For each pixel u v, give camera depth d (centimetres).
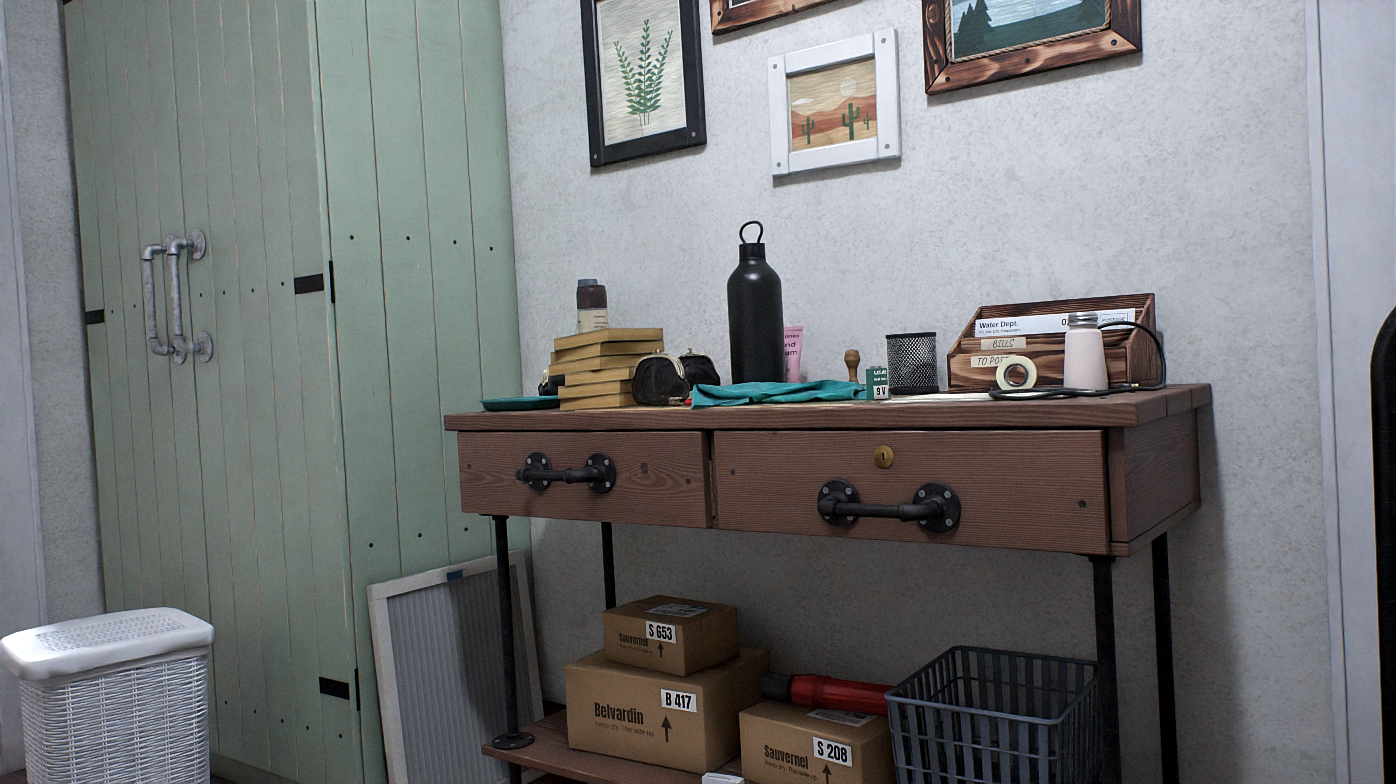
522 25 228.1
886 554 181.4
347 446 196.9
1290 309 142.5
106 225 245.4
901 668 180.8
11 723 247.1
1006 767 135.5
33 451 252.0
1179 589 152.9
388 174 206.3
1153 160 152.0
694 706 169.8
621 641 183.6
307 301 197.8
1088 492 118.9
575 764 177.7
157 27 226.2
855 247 181.9
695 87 198.5
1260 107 143.5
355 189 200.1
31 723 187.8
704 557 205.5
